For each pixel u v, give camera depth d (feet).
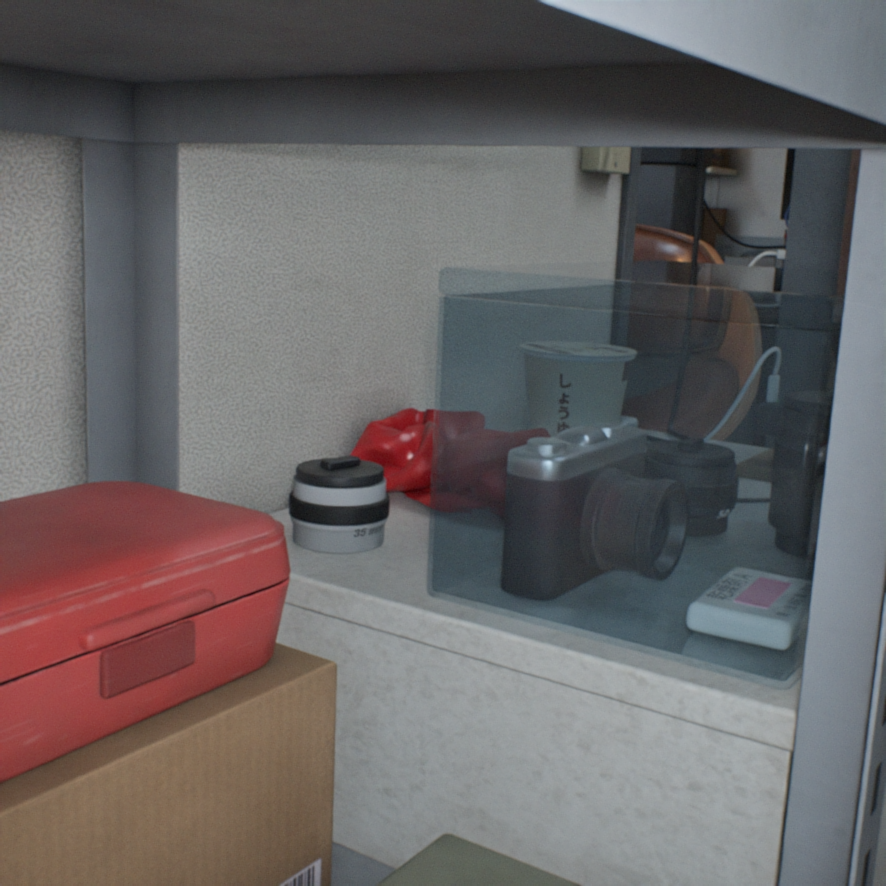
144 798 1.556
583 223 3.847
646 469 2.628
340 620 2.197
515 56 1.549
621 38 1.352
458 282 3.263
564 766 1.959
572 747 1.944
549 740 1.968
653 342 7.018
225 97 2.027
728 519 2.794
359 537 2.387
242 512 1.820
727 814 1.801
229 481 2.596
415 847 2.171
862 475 1.510
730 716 1.761
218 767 1.669
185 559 1.632
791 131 1.492
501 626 2.005
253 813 1.750
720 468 2.557
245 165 2.494
